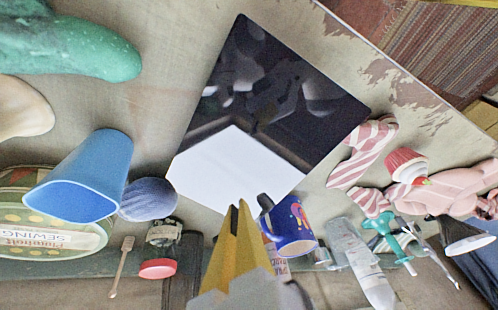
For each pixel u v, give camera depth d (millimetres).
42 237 264
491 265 955
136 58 174
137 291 418
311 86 186
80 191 219
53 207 192
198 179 270
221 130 223
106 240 298
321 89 187
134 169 295
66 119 226
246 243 123
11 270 343
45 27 139
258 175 255
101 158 200
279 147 228
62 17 147
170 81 217
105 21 173
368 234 673
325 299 608
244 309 73
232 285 100
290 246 407
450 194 461
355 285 703
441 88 1424
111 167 205
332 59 232
